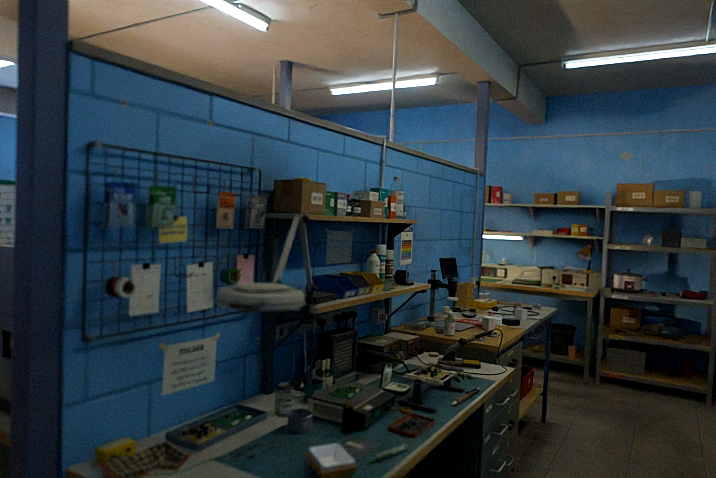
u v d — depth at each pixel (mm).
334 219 2008
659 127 5091
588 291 4878
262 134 1886
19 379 1264
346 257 2419
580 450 3391
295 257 2092
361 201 2279
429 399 1934
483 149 4111
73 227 1309
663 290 5086
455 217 3612
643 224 5169
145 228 1489
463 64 3697
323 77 5228
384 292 2237
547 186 5635
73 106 1292
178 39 4266
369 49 4313
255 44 4309
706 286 4906
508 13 3464
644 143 5159
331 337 2004
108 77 1368
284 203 1870
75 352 1331
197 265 1624
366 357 2199
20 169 1253
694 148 4945
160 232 1500
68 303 1309
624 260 5259
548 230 5634
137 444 1463
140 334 1494
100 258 1377
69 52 1285
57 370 1303
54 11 1250
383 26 3790
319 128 2186
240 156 1799
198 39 4246
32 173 1229
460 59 3588
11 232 8081
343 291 1986
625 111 5242
